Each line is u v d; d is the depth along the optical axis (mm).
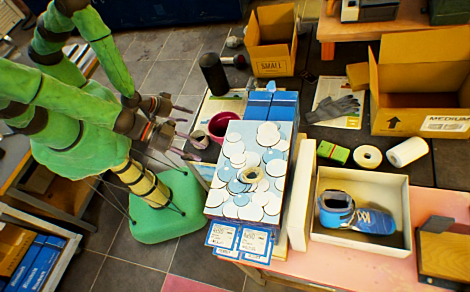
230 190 801
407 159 944
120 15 3386
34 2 3583
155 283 1769
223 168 847
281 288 1573
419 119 954
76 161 1138
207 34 3110
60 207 1970
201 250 1808
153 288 1755
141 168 1577
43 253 1791
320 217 907
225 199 789
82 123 1067
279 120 946
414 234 868
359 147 1051
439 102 1083
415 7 1174
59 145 1018
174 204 1675
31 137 938
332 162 1066
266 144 854
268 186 777
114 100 1271
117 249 1965
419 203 912
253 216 742
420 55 1006
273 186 773
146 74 2997
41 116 904
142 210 1873
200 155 1245
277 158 818
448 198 898
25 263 1785
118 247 1972
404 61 1028
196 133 1280
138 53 3262
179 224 1776
